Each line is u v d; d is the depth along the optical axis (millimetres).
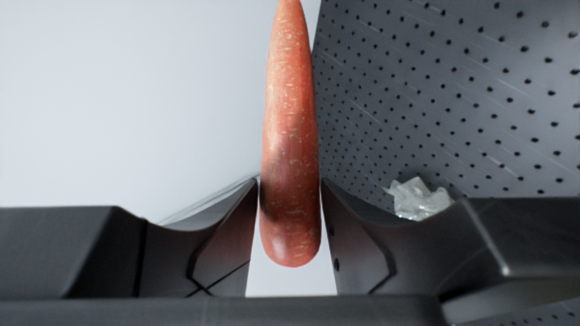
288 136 132
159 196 528
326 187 127
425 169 434
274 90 135
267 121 138
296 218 134
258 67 462
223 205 94
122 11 285
